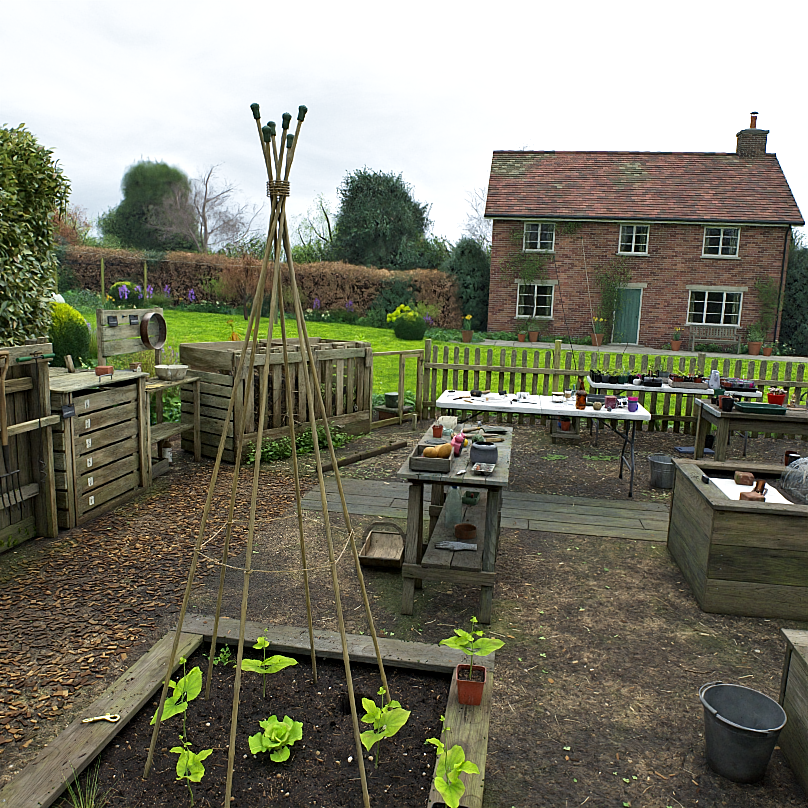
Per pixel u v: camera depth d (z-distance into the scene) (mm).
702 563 3718
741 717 2496
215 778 1702
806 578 3506
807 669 2273
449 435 4280
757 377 14964
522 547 4487
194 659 2257
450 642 1974
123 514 4850
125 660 2964
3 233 5597
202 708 1998
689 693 2861
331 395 7318
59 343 9540
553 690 2859
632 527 4960
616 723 2644
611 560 4319
